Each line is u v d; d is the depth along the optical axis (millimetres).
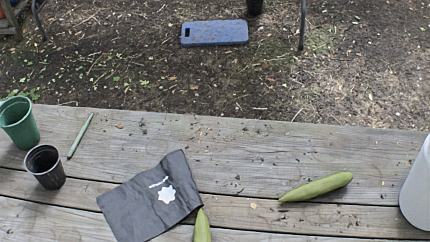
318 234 873
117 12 2871
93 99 2327
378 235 855
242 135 1061
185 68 2441
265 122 1084
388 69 2340
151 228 906
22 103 1057
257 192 952
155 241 887
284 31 2610
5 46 2741
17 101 1055
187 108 2235
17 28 2690
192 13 2795
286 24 2655
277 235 878
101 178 1002
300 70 2369
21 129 1007
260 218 908
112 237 898
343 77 2314
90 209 948
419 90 2216
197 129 1080
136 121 1114
